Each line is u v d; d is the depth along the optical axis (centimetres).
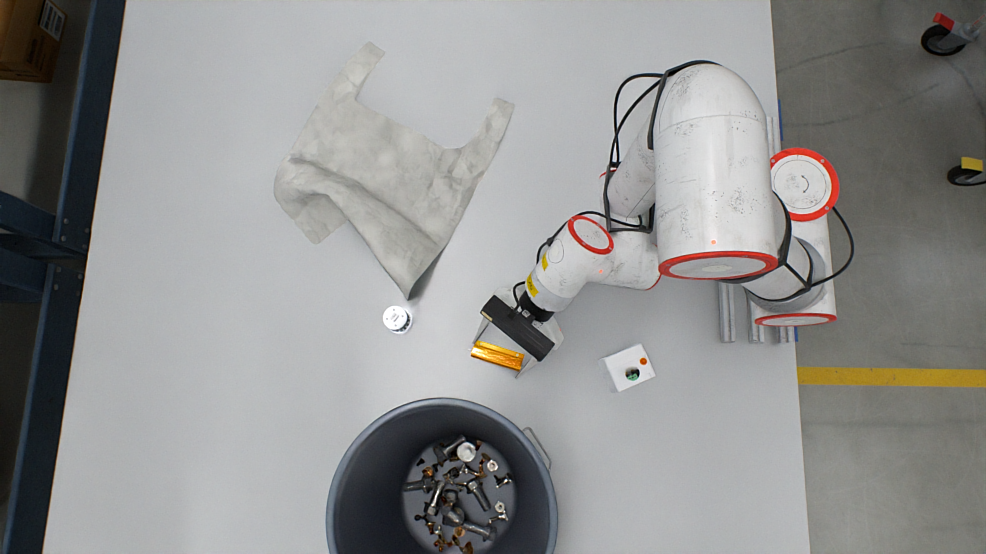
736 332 121.9
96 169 194.8
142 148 131.5
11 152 216.8
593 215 127.0
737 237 64.0
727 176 65.2
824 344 199.1
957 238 205.1
